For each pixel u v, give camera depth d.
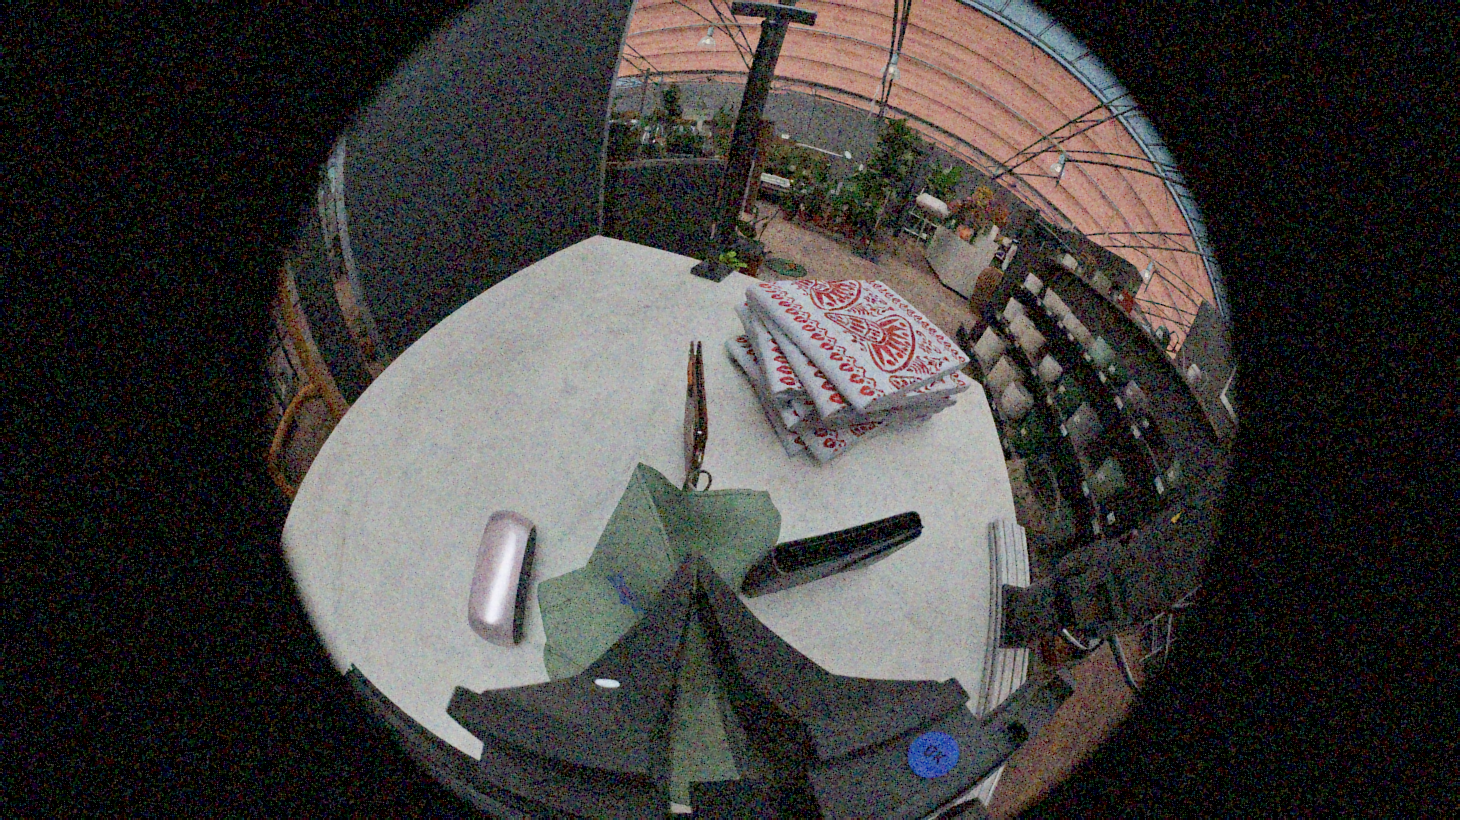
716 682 0.058
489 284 0.616
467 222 0.444
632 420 0.279
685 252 1.701
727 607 0.065
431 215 0.328
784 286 0.315
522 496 0.200
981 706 0.122
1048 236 4.563
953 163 5.874
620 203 0.981
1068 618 0.114
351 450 0.130
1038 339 1.502
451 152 0.274
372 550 0.095
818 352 0.249
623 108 7.437
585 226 0.880
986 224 3.591
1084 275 3.068
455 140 0.261
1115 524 0.520
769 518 0.204
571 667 0.118
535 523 0.190
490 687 0.090
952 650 0.174
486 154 0.372
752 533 0.189
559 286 0.413
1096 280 1.019
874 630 0.188
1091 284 1.036
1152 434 0.448
